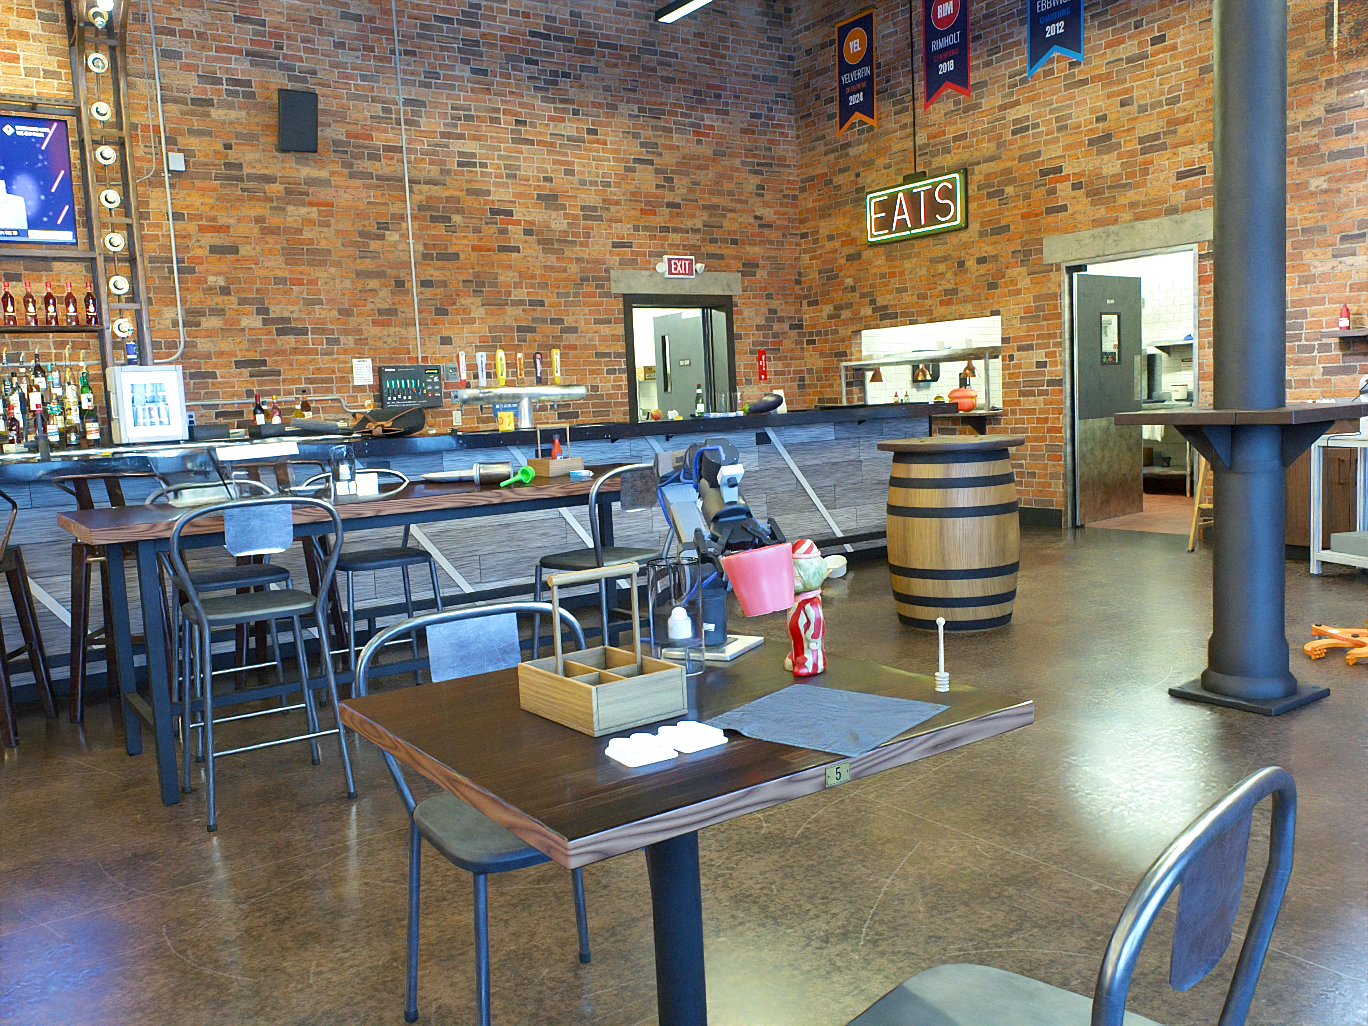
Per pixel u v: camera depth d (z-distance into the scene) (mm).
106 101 7796
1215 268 4068
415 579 6088
